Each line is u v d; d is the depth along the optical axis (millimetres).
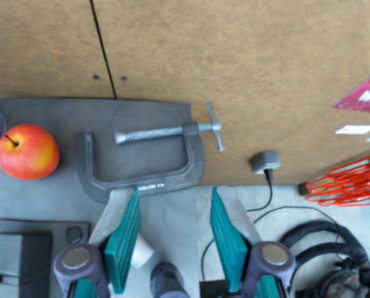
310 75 322
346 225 1203
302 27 237
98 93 353
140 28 238
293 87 353
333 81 335
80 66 290
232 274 76
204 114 433
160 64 297
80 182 260
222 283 611
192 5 213
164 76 321
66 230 229
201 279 999
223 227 87
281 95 376
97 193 244
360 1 191
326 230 1137
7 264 155
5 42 231
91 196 242
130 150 283
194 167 272
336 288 870
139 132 277
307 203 1214
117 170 272
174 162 287
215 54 282
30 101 286
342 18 219
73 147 273
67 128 281
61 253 64
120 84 334
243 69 311
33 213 239
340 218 1213
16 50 248
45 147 215
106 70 302
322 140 585
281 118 458
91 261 62
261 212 1156
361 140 591
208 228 1087
